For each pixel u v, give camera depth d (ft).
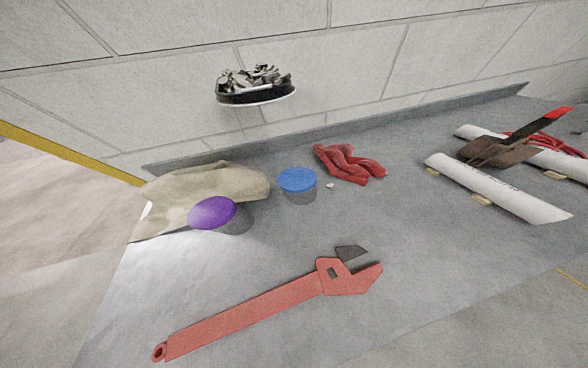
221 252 0.912
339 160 1.242
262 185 1.283
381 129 1.803
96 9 0.661
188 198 1.209
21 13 0.620
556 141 1.341
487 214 0.921
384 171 1.171
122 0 0.660
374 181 1.209
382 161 1.377
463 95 1.873
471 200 1.001
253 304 0.689
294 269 0.807
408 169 1.269
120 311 0.747
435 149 1.427
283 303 0.679
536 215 0.796
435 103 1.799
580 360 1.993
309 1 0.825
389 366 2.109
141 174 1.502
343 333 0.618
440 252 0.797
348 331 0.621
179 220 1.095
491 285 0.681
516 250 0.770
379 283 0.727
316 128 1.613
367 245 0.859
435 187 1.107
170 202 1.192
